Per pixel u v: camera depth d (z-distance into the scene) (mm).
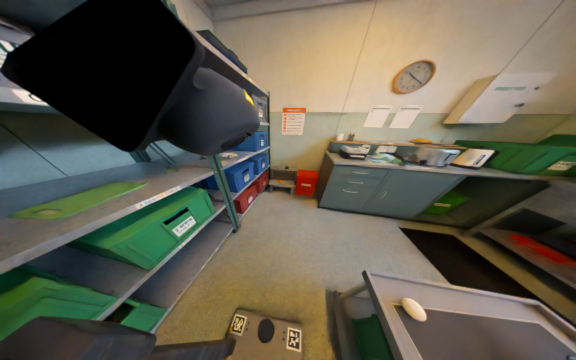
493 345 296
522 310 359
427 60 1036
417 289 399
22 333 93
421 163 1038
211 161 701
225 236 1017
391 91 1225
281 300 719
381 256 991
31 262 509
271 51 1228
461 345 295
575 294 791
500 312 353
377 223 1343
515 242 927
